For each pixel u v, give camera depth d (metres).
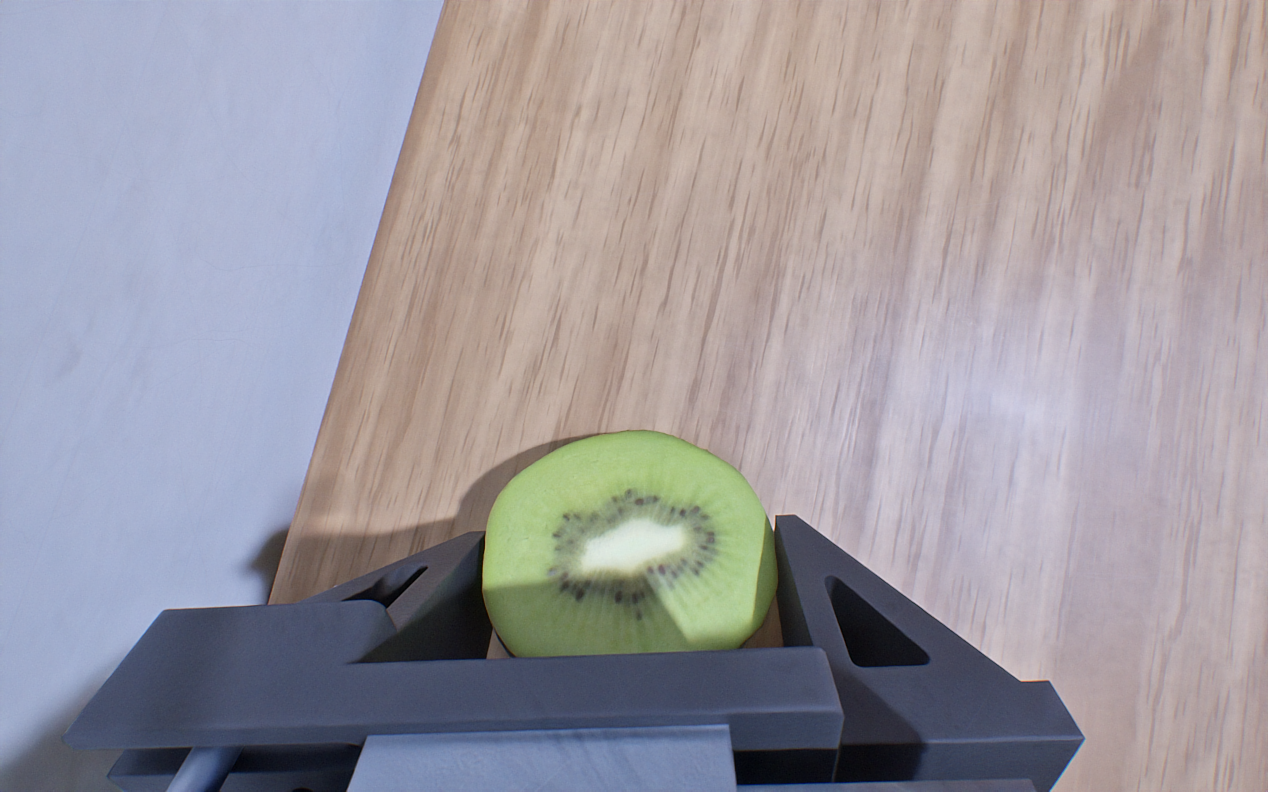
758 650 0.065
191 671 0.070
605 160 0.161
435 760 0.061
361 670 0.068
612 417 0.151
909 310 0.147
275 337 0.158
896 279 0.148
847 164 0.153
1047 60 0.151
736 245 0.154
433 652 0.091
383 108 0.181
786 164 0.155
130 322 0.118
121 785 0.071
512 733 0.063
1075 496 0.137
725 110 0.159
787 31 0.160
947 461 0.141
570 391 0.153
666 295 0.154
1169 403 0.137
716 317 0.152
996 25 0.154
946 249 0.148
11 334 0.098
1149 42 0.149
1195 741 0.128
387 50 0.177
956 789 0.059
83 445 0.114
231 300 0.141
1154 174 0.145
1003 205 0.148
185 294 0.128
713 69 0.161
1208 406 0.136
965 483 0.140
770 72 0.159
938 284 0.147
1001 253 0.146
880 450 0.143
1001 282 0.145
